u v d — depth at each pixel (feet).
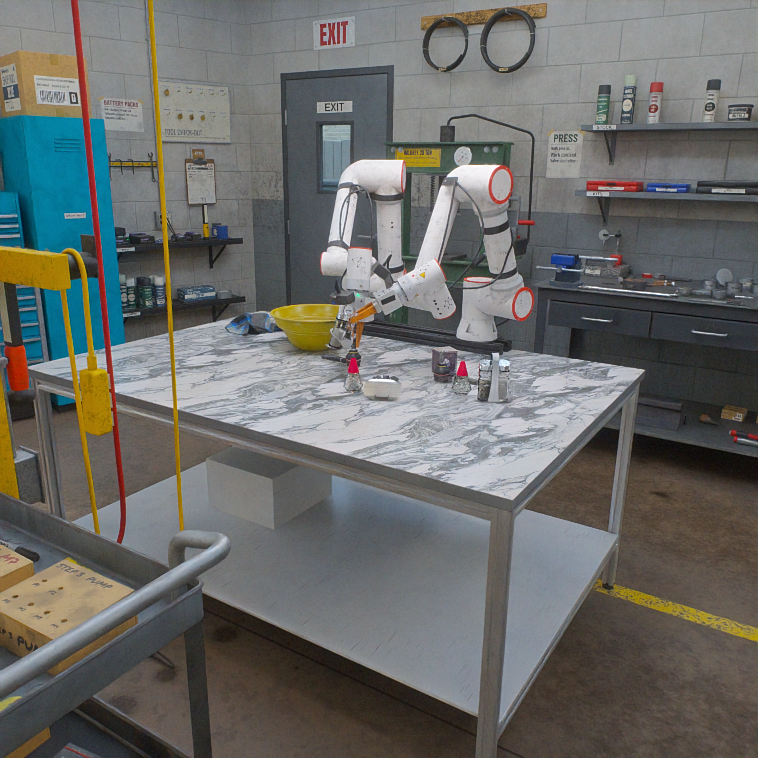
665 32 12.036
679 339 10.844
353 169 8.378
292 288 17.832
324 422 6.066
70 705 2.724
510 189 7.315
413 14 14.378
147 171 15.950
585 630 7.723
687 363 13.134
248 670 7.054
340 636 6.394
